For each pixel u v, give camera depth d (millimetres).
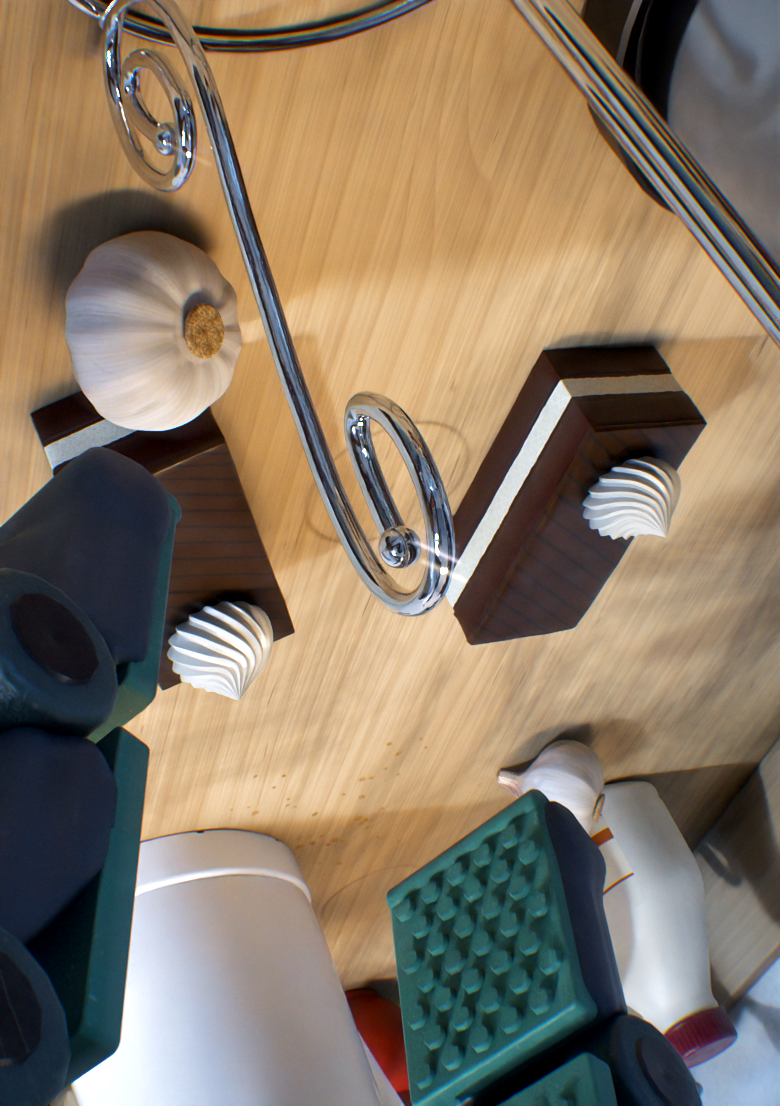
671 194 303
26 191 456
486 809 906
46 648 138
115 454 172
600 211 560
